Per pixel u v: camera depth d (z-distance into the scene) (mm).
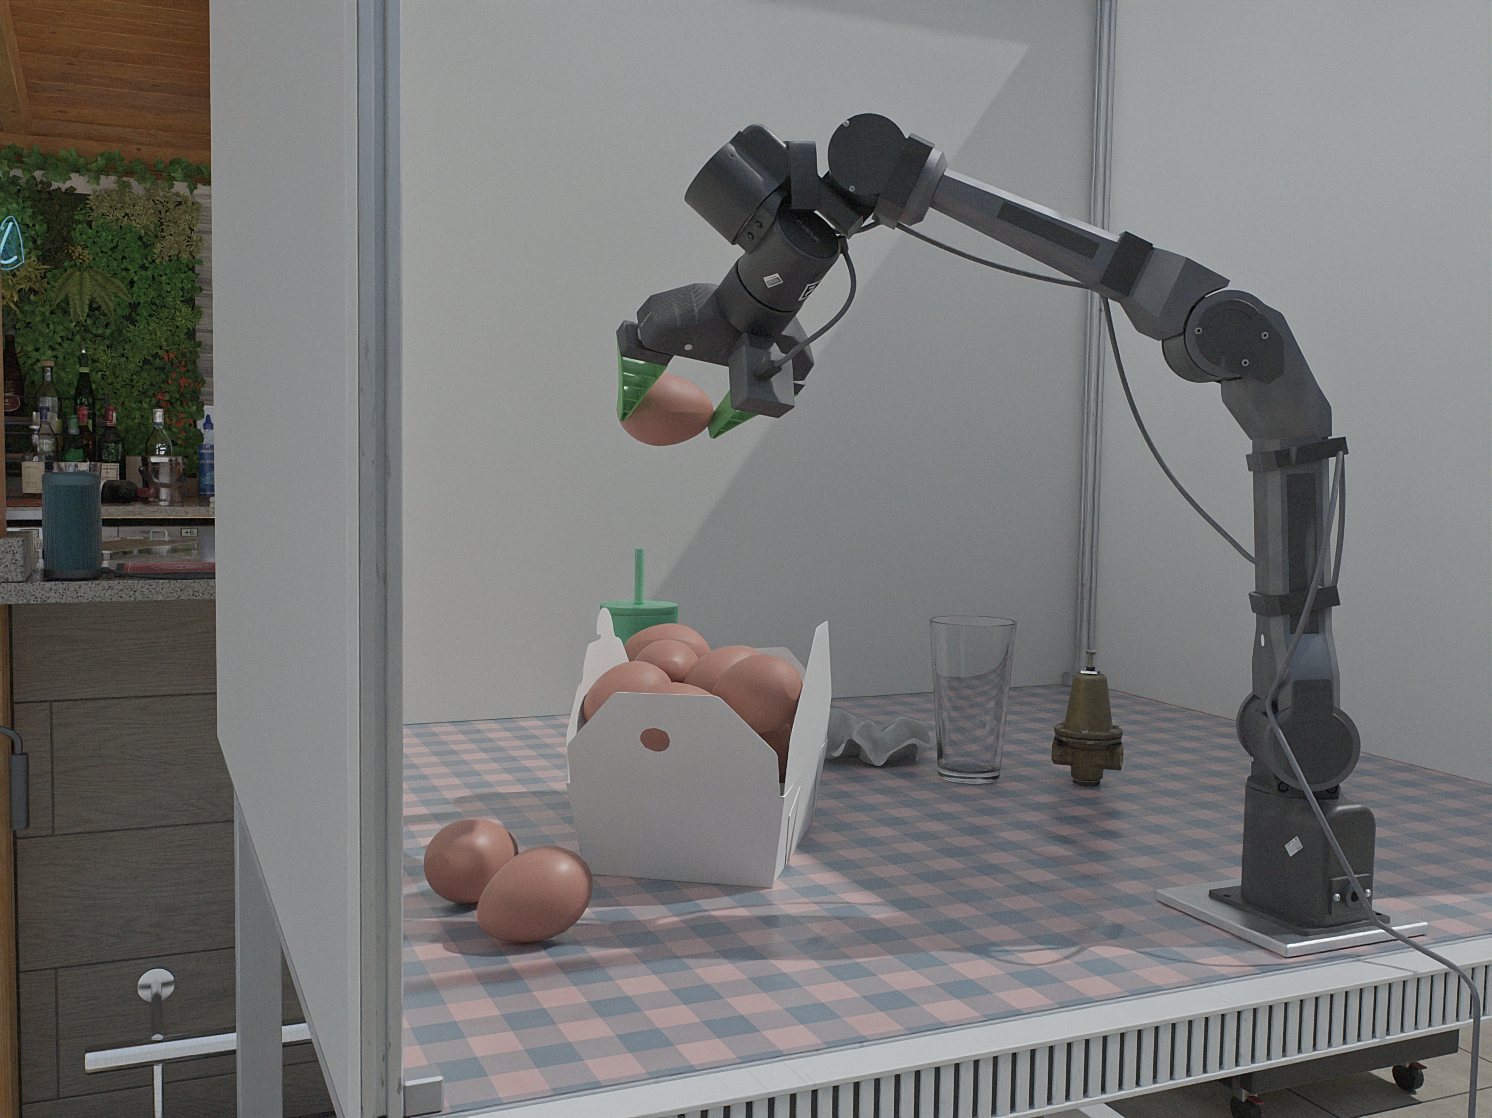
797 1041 788
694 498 1789
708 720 1030
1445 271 1488
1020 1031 815
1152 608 1918
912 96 1872
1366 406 1584
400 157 655
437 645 1672
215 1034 2183
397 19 650
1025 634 2007
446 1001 837
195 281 5214
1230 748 1606
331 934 725
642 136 1728
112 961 2271
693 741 1039
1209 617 1817
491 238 1663
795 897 1043
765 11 1780
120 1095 2287
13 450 4989
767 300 1012
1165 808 1326
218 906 2325
